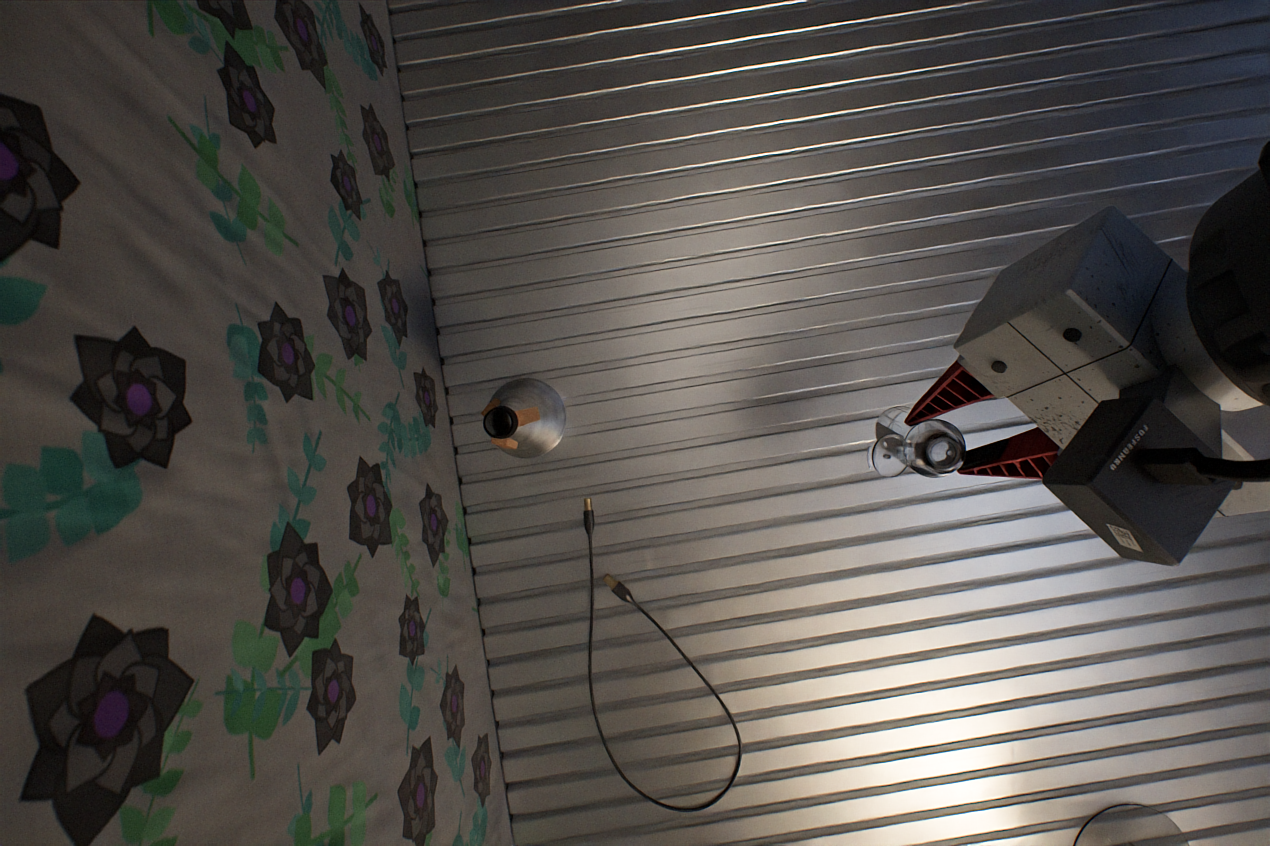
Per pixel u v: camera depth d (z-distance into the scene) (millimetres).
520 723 701
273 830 317
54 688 219
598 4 725
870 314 712
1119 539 224
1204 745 697
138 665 254
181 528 288
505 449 658
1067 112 733
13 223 231
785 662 699
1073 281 243
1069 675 699
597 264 714
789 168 718
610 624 700
